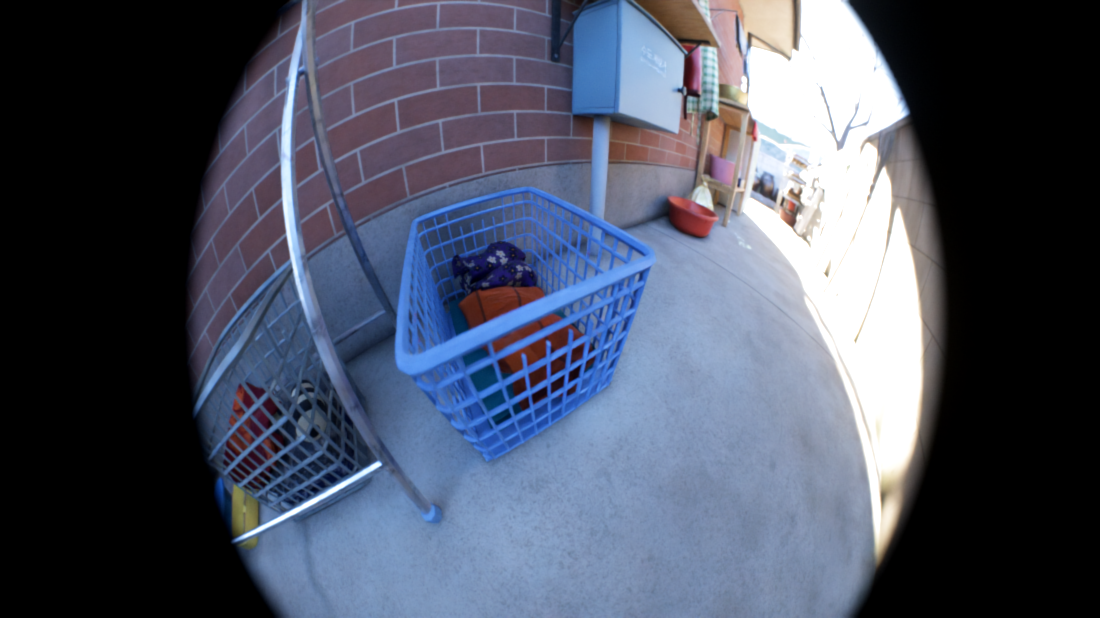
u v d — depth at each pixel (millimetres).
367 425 157
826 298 708
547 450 314
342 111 174
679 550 196
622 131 694
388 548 162
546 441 324
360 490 205
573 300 195
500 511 244
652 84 442
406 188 364
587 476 286
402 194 363
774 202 3621
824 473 178
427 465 272
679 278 676
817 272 1003
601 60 385
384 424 302
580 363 279
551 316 347
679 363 432
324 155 115
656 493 261
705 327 512
